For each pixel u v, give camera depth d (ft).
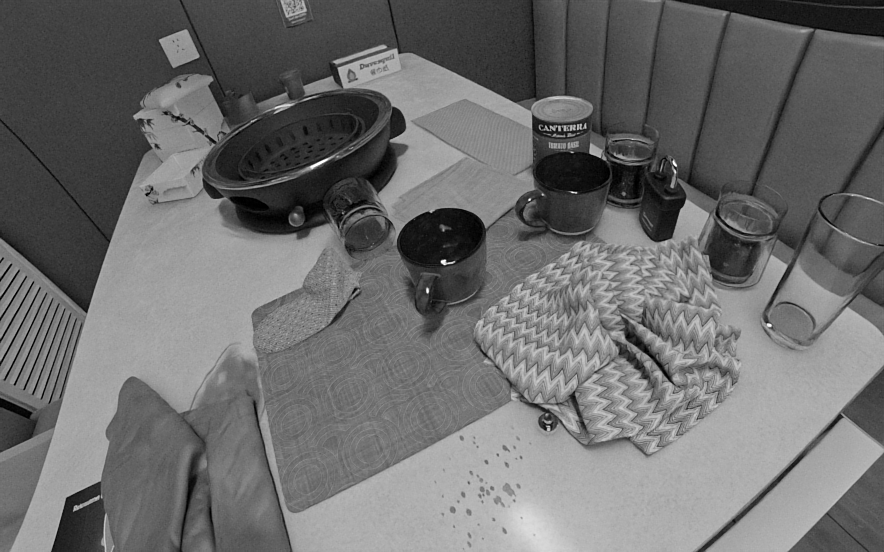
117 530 1.012
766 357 1.158
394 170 2.324
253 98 3.502
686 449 1.021
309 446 1.200
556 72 4.456
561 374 1.134
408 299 1.578
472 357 1.347
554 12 3.996
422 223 1.546
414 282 1.446
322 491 1.094
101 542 1.038
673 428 1.065
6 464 1.816
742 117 2.674
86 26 2.802
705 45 2.693
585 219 1.576
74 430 1.352
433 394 1.271
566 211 1.551
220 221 2.264
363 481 1.108
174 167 2.829
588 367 1.120
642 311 1.258
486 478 1.067
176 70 3.350
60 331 3.625
